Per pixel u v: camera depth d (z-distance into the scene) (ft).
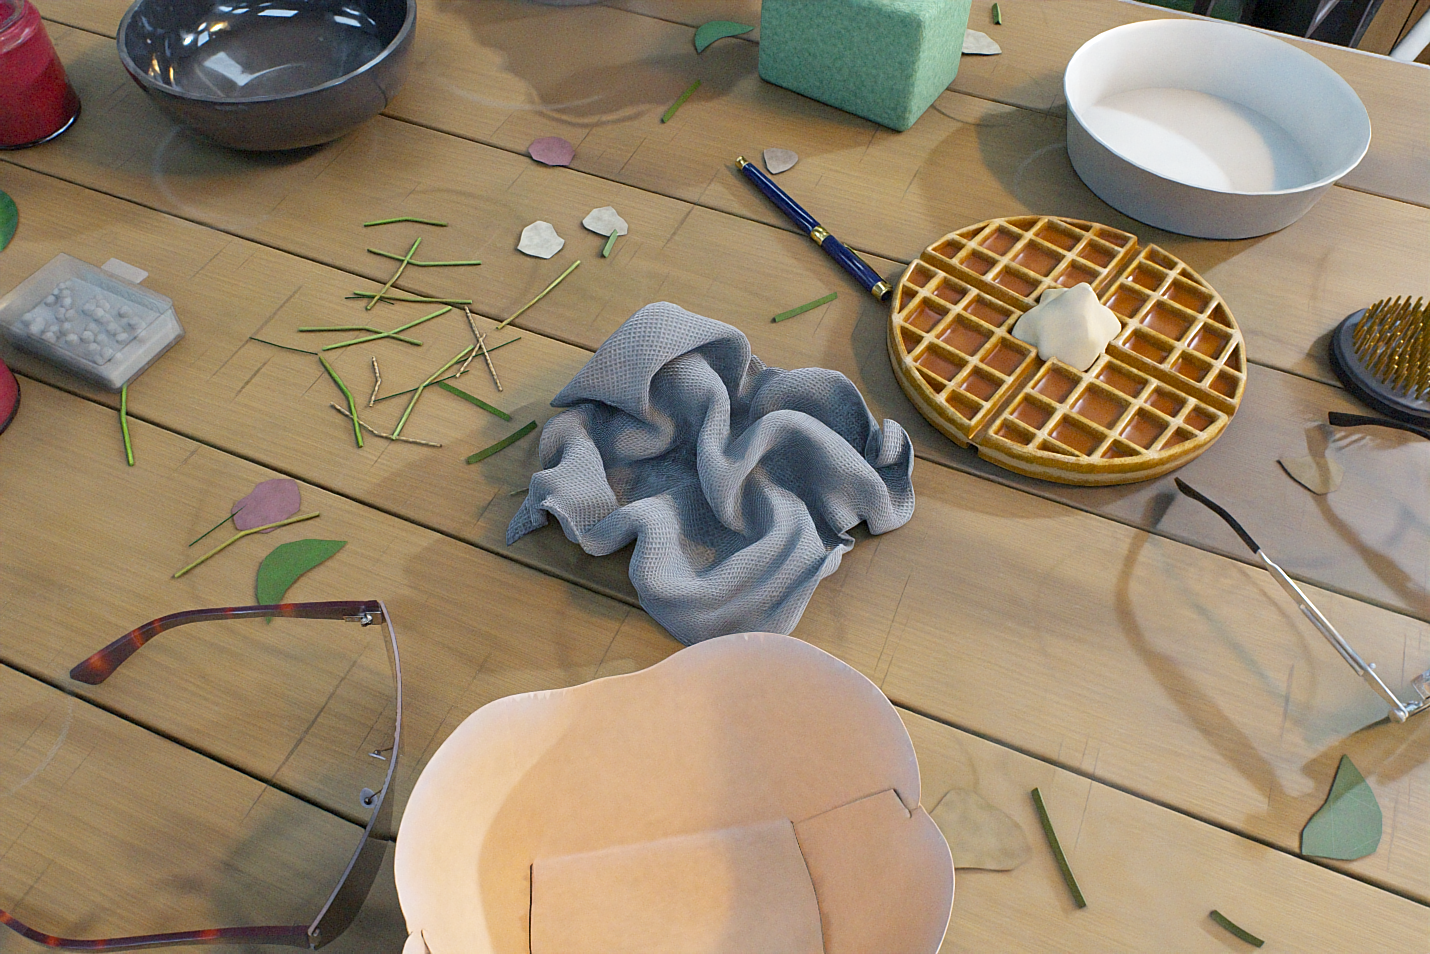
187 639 1.605
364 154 2.283
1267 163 2.280
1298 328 2.013
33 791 1.467
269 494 1.753
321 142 2.212
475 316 2.006
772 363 1.946
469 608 1.642
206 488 1.768
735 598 1.599
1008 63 2.508
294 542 1.703
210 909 1.380
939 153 2.308
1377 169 2.294
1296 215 2.139
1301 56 2.292
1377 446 1.849
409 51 2.240
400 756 1.503
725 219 2.174
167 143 2.297
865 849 1.329
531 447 1.826
